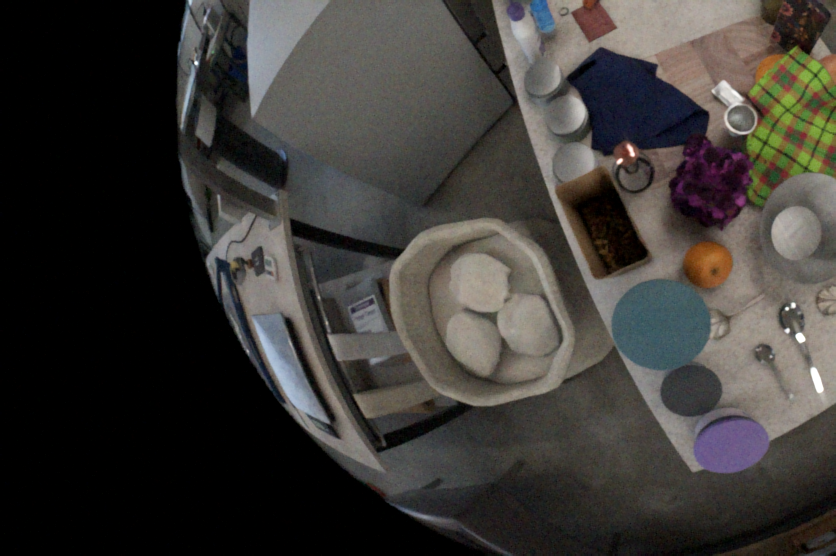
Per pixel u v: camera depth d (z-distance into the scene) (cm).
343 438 26.5
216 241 98.7
